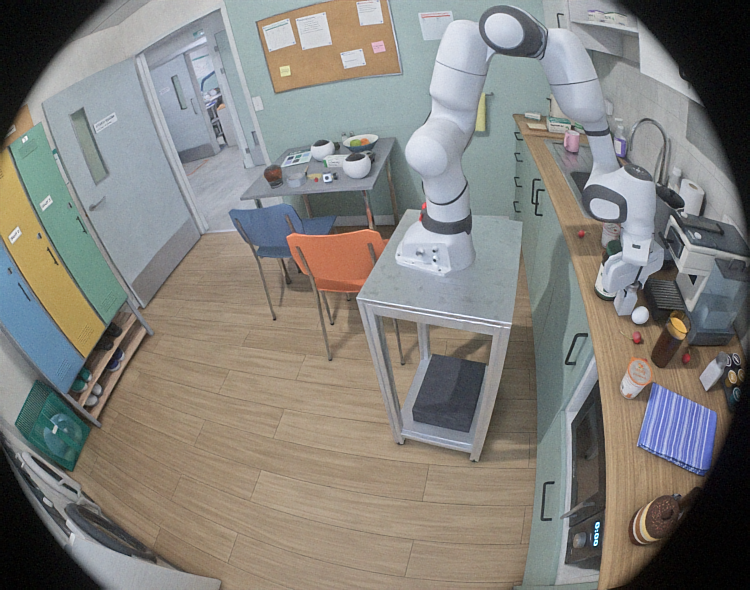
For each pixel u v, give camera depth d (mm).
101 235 2150
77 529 611
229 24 1819
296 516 1341
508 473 1314
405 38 1766
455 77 581
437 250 898
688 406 482
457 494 1303
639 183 492
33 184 1235
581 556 522
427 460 1451
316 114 2290
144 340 2372
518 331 1855
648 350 633
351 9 1667
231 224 3388
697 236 493
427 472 1408
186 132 5337
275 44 1919
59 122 1515
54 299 1498
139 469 1568
